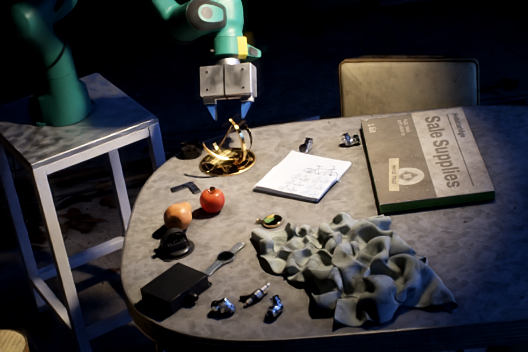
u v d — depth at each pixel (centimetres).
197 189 291.6
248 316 243.2
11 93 546.0
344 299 240.0
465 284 243.4
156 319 246.5
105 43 585.2
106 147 318.4
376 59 323.8
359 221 269.5
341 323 235.9
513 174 279.3
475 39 532.6
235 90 298.4
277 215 274.7
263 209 279.9
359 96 325.3
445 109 306.6
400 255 247.5
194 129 489.4
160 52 566.1
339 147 302.1
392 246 250.8
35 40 311.4
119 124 322.5
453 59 317.1
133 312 253.1
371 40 546.5
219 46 299.5
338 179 286.6
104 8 571.2
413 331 232.4
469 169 278.2
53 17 312.6
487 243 255.4
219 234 272.6
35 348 369.7
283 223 273.3
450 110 305.7
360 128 309.7
